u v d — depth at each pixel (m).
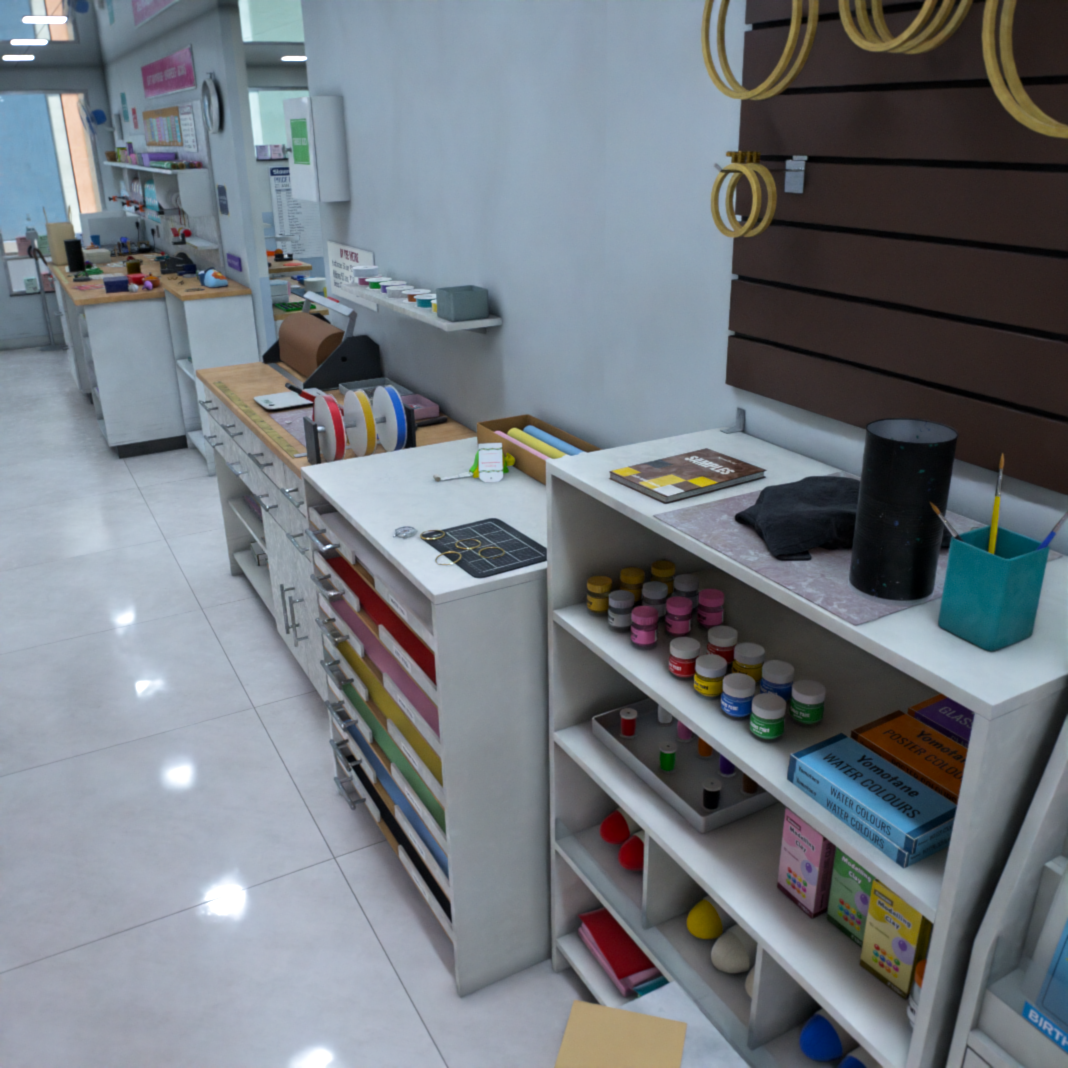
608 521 1.767
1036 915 1.065
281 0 4.396
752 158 1.510
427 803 2.078
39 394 6.949
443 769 1.841
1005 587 1.020
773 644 1.642
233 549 4.001
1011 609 1.038
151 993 2.074
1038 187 1.203
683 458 1.636
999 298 1.282
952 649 1.059
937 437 1.150
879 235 1.454
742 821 1.622
